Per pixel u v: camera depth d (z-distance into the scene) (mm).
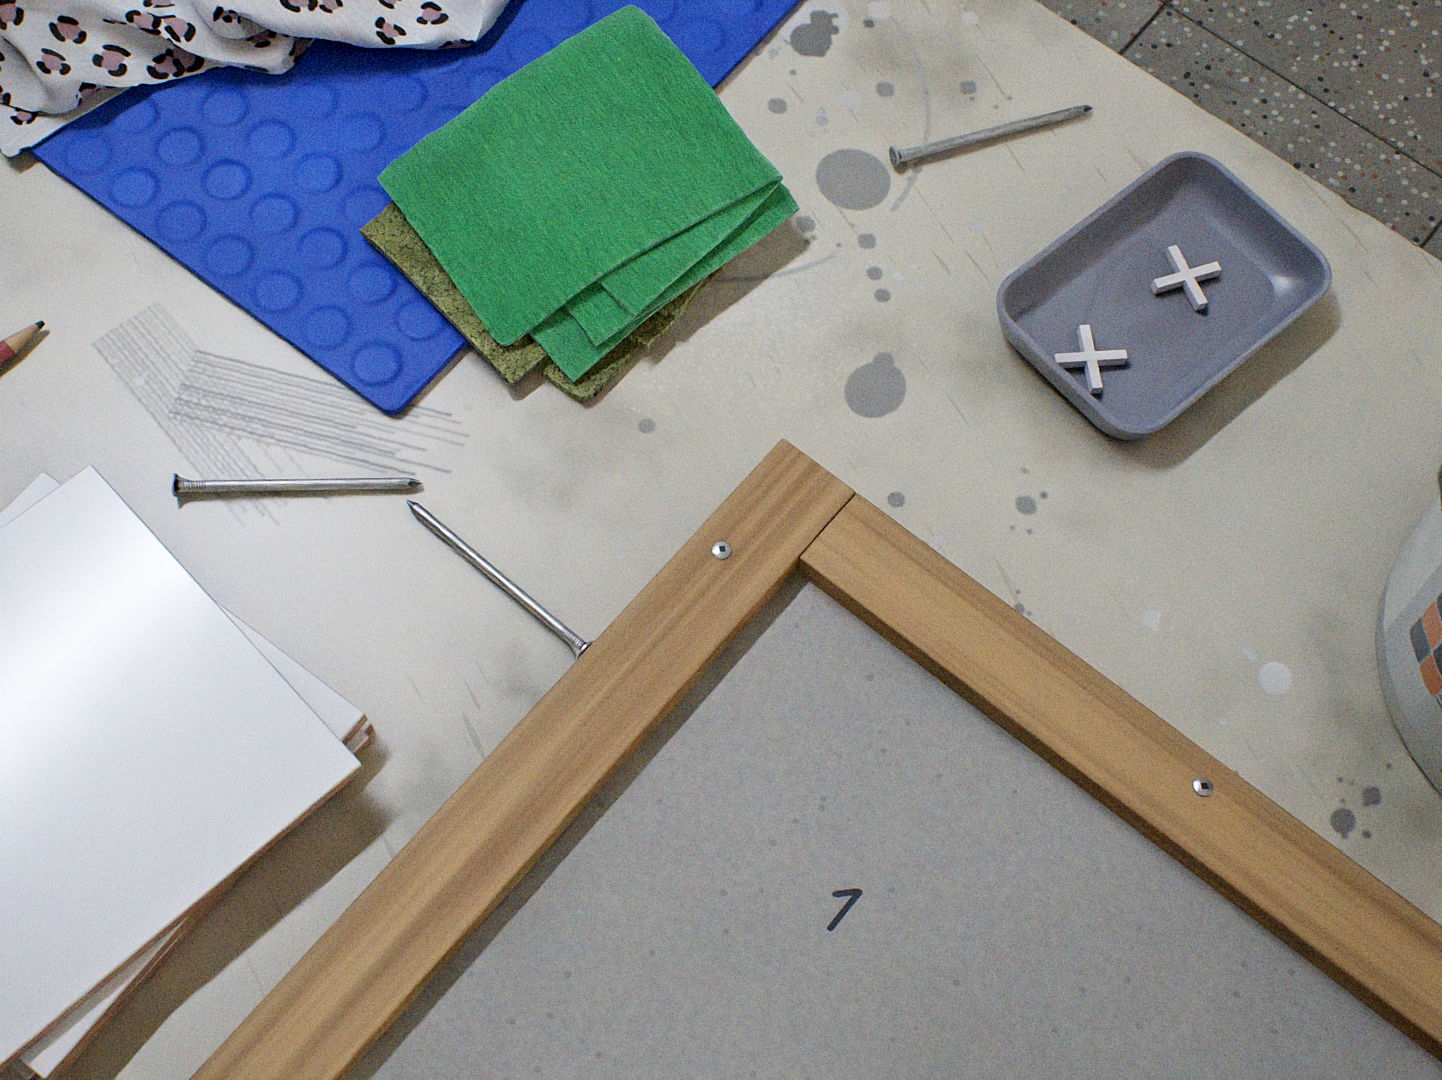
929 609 627
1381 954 583
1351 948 584
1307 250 703
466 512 661
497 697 632
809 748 617
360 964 568
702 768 612
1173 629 654
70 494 627
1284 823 600
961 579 632
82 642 604
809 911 593
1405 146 1687
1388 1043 584
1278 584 663
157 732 593
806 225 718
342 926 573
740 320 700
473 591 648
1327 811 628
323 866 605
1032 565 662
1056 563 663
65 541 619
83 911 567
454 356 686
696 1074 570
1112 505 674
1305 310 690
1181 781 605
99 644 604
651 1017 577
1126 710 614
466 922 575
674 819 604
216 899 595
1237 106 1698
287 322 685
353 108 727
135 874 573
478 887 580
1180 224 724
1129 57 1717
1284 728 640
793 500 642
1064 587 659
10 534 619
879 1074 573
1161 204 726
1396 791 632
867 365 693
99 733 592
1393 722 642
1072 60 760
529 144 689
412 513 660
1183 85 1705
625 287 676
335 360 679
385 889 578
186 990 586
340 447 670
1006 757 618
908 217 723
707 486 670
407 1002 571
